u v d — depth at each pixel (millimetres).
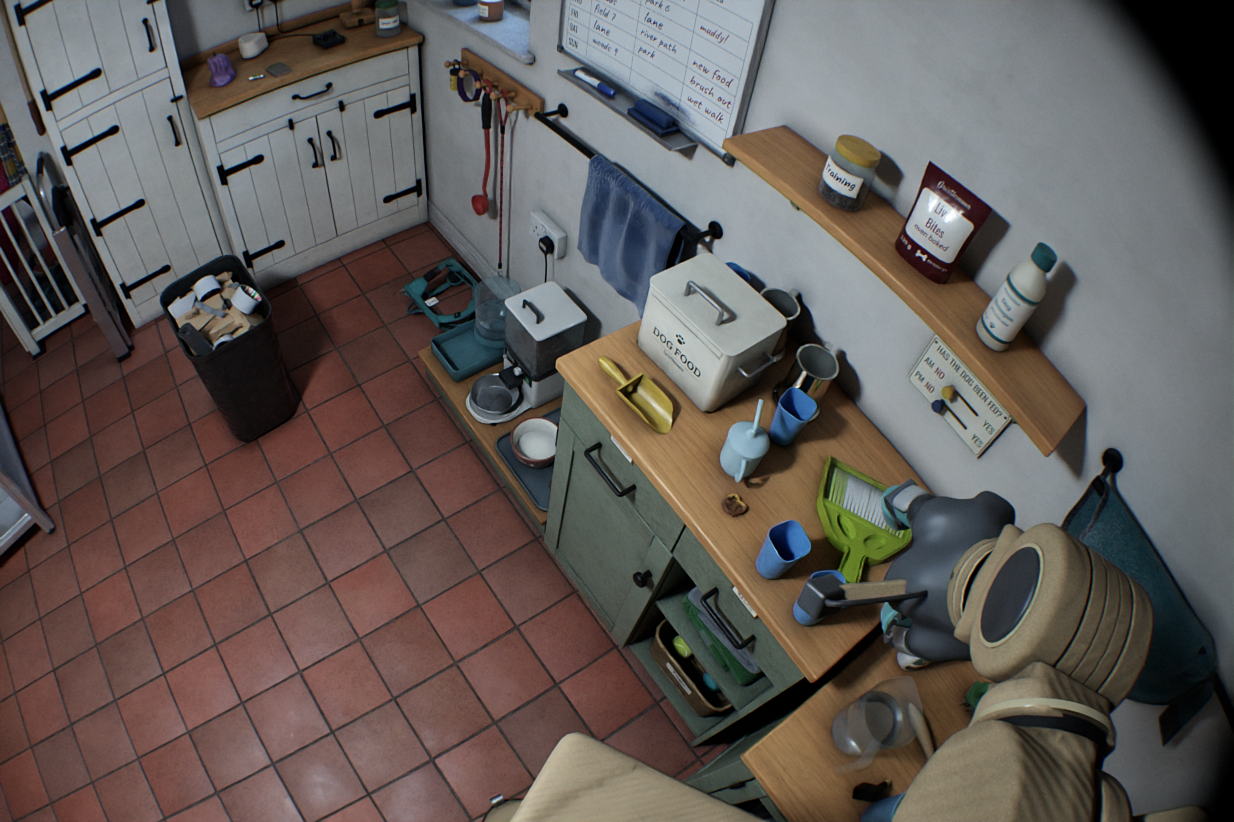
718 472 1196
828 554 1125
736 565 1108
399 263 2657
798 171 1003
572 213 1877
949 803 187
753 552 1121
